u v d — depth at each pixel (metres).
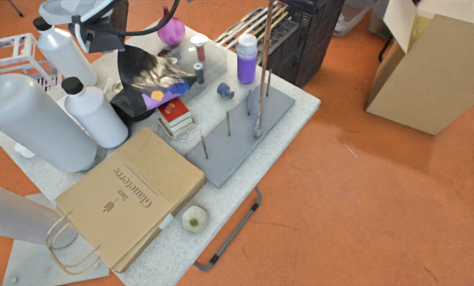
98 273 1.050
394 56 1.333
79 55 0.573
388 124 1.451
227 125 0.524
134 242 0.425
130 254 0.419
